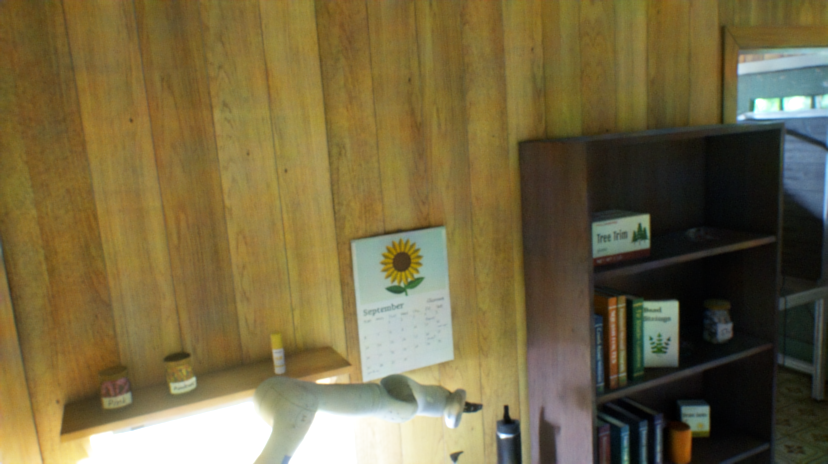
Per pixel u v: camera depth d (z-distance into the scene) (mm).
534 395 1916
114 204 1389
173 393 1387
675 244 1910
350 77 1584
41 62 1296
